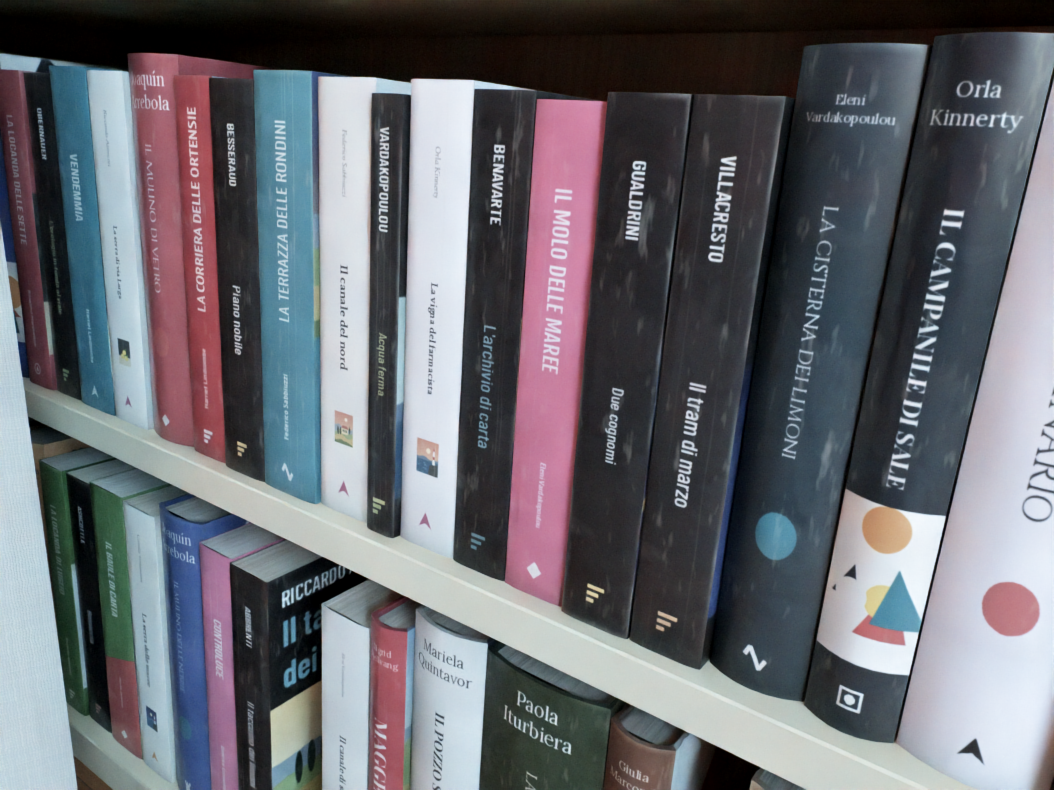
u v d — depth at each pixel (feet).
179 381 1.566
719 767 1.296
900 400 0.819
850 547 0.884
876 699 0.900
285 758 1.668
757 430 0.926
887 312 0.822
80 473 1.928
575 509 1.073
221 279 1.412
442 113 1.082
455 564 1.227
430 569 1.214
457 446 1.191
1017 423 0.769
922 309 0.791
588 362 1.016
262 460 1.452
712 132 0.869
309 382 1.332
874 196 0.806
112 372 1.705
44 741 1.496
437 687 1.318
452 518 1.225
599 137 0.957
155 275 1.528
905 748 0.904
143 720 1.935
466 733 1.313
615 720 1.141
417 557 1.240
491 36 1.776
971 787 0.857
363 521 1.339
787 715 0.946
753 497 0.942
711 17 1.333
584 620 1.099
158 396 1.610
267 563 1.590
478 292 1.104
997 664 0.818
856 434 0.868
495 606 1.152
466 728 1.310
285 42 2.140
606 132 0.941
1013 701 0.818
